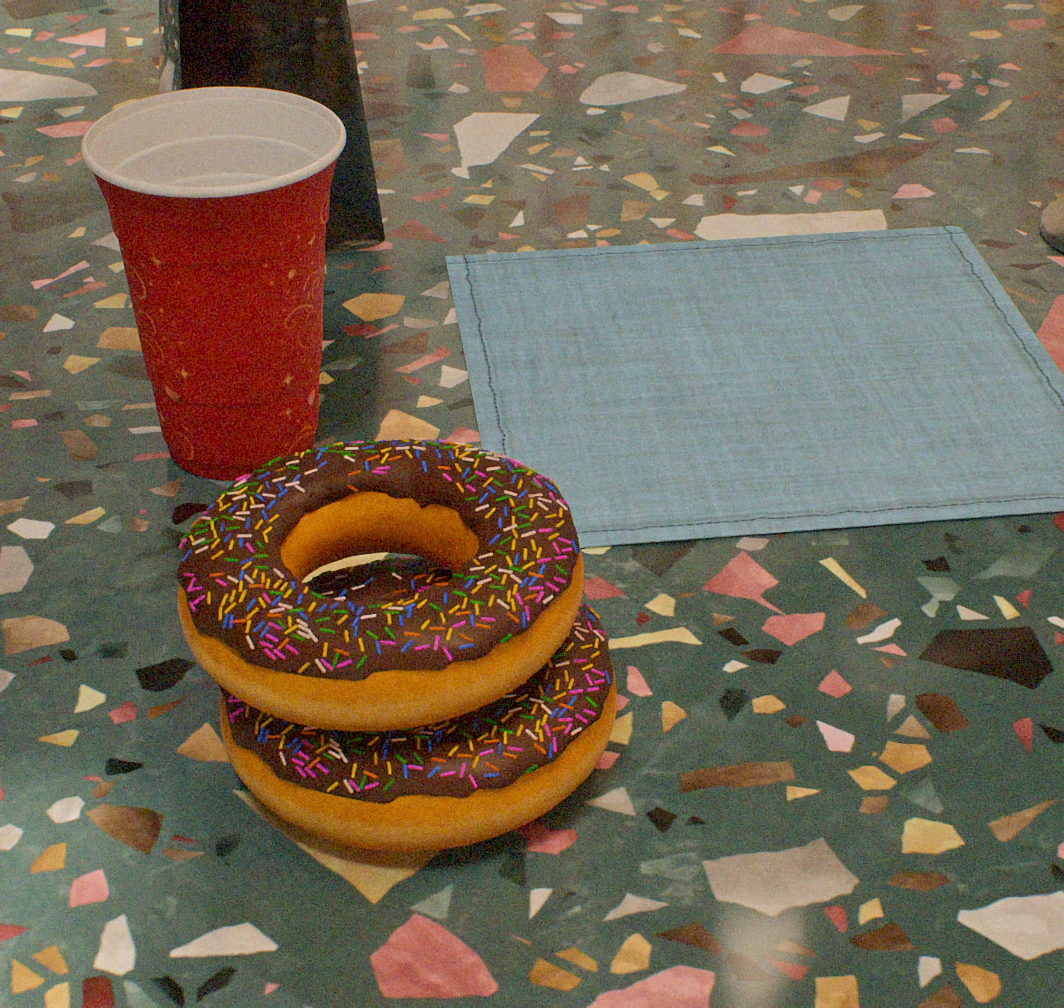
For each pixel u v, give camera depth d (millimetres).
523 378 711
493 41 995
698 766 538
